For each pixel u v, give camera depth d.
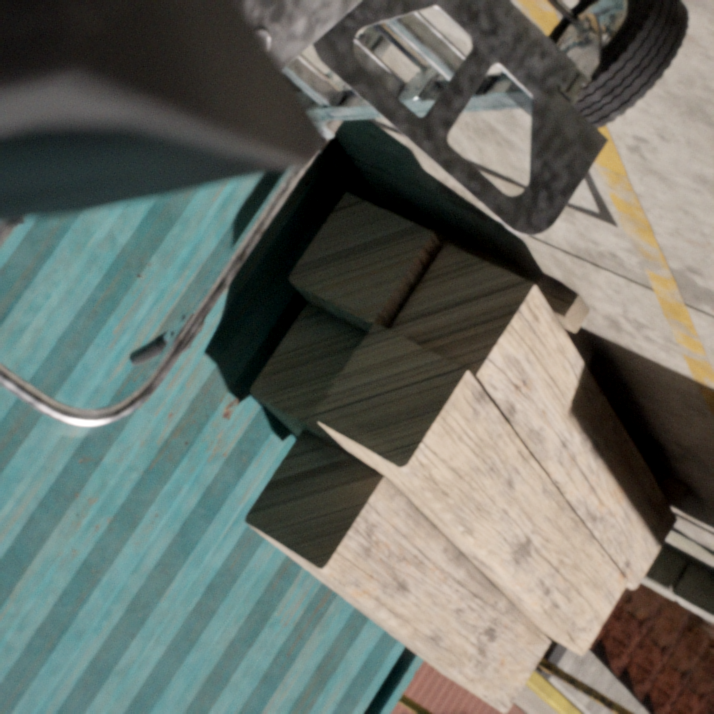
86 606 4.036
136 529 4.069
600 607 4.999
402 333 3.898
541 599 4.601
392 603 4.233
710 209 2.985
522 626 4.989
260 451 4.365
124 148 0.071
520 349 3.889
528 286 3.821
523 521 4.288
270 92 0.094
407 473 3.683
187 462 4.124
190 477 4.162
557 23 2.411
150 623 4.286
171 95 0.062
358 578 4.036
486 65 2.109
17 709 3.985
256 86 0.088
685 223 3.120
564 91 2.167
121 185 0.093
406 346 3.779
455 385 3.688
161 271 3.742
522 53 2.131
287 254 4.156
